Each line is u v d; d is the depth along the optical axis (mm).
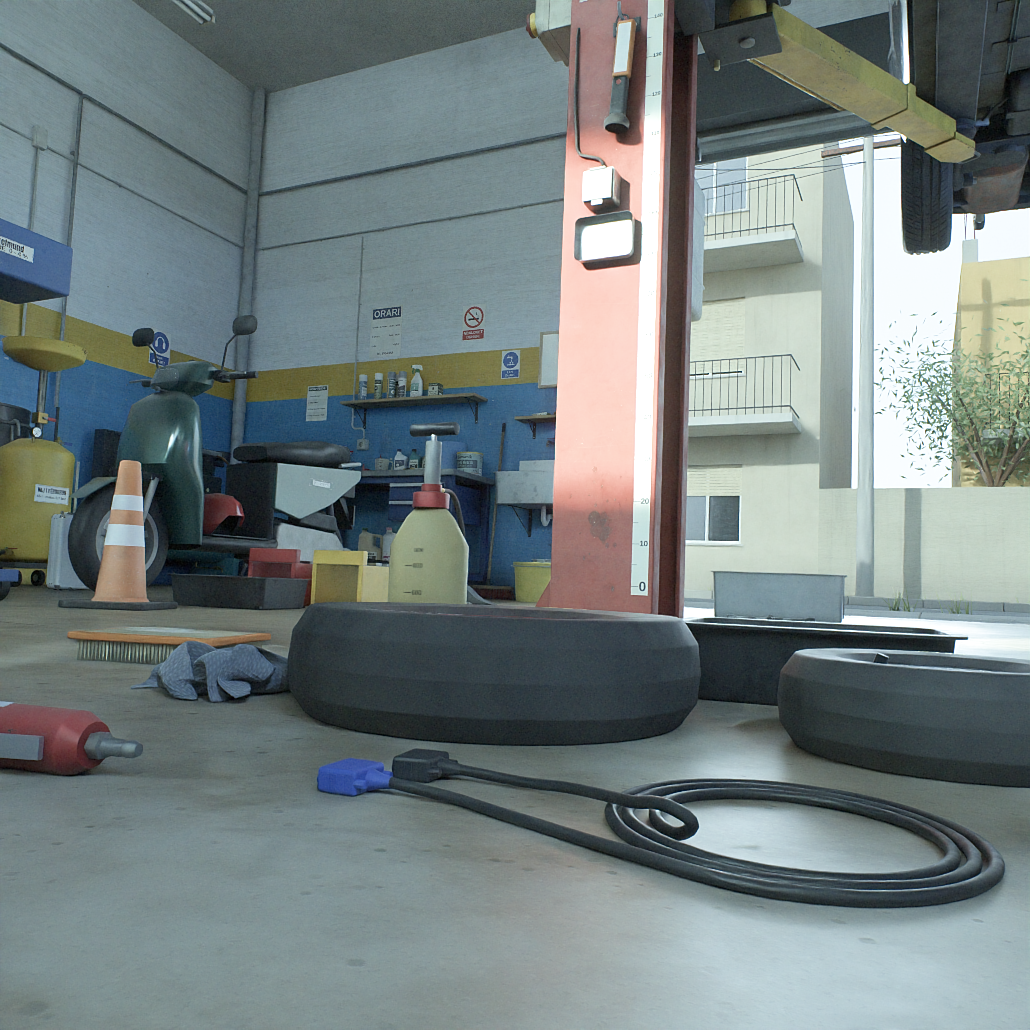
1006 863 429
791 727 715
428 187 6974
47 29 5964
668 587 2302
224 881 361
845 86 2590
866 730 639
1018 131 3009
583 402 2140
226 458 6986
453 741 684
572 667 683
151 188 6766
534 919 334
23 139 5808
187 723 728
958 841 445
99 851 393
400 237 7049
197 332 7197
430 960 294
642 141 2133
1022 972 303
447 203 6883
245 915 326
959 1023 265
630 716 705
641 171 2128
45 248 3145
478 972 287
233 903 338
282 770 568
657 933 325
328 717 739
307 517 4463
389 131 7189
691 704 791
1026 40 2596
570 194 2205
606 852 416
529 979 283
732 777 602
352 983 275
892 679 634
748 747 720
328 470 4611
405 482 6112
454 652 677
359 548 6640
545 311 6432
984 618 6530
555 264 6430
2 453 4652
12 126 5738
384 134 7209
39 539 4644
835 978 293
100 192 6349
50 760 519
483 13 6584
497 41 6814
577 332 2163
